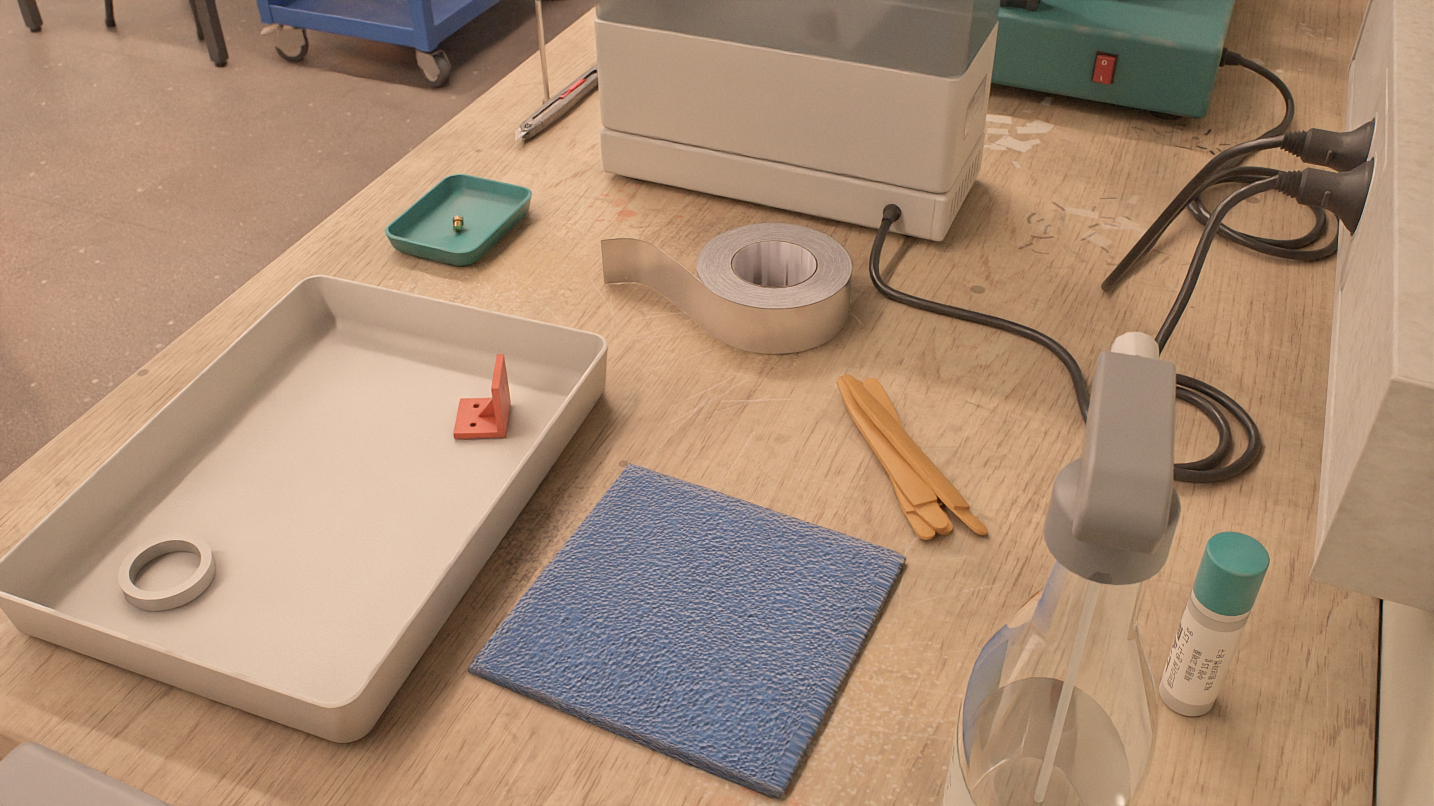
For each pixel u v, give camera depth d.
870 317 0.772
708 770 0.522
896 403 0.708
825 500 0.648
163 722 0.544
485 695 0.555
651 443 0.684
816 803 0.511
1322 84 1.021
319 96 2.786
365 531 0.630
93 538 0.621
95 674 0.565
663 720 0.538
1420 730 0.477
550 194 0.892
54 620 0.551
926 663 0.566
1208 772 0.519
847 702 0.550
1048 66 0.966
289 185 2.478
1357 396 0.503
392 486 0.656
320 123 2.683
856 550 0.613
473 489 0.653
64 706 0.551
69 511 0.605
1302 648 0.569
